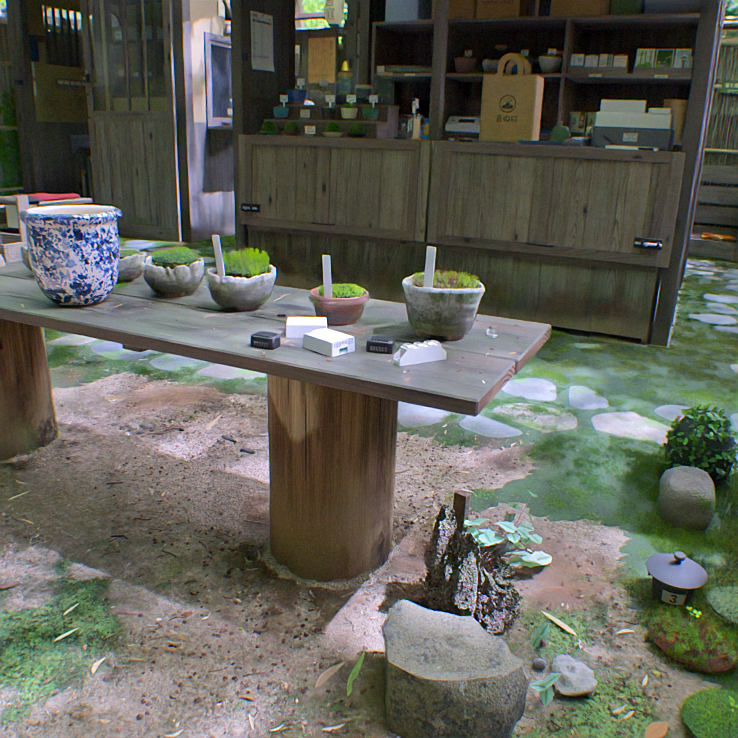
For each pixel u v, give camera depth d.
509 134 3.334
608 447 1.997
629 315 3.026
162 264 1.463
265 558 1.418
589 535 1.549
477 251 3.235
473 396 0.974
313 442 1.250
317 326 1.220
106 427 2.031
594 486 1.770
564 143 2.979
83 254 1.328
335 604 1.295
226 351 1.140
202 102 5.251
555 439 2.044
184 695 1.067
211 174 5.497
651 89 4.456
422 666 0.992
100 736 0.982
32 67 5.768
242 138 3.641
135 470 1.774
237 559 1.422
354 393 1.228
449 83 4.699
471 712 0.962
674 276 2.895
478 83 4.941
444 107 4.689
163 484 1.713
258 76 3.758
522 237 3.117
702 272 4.897
